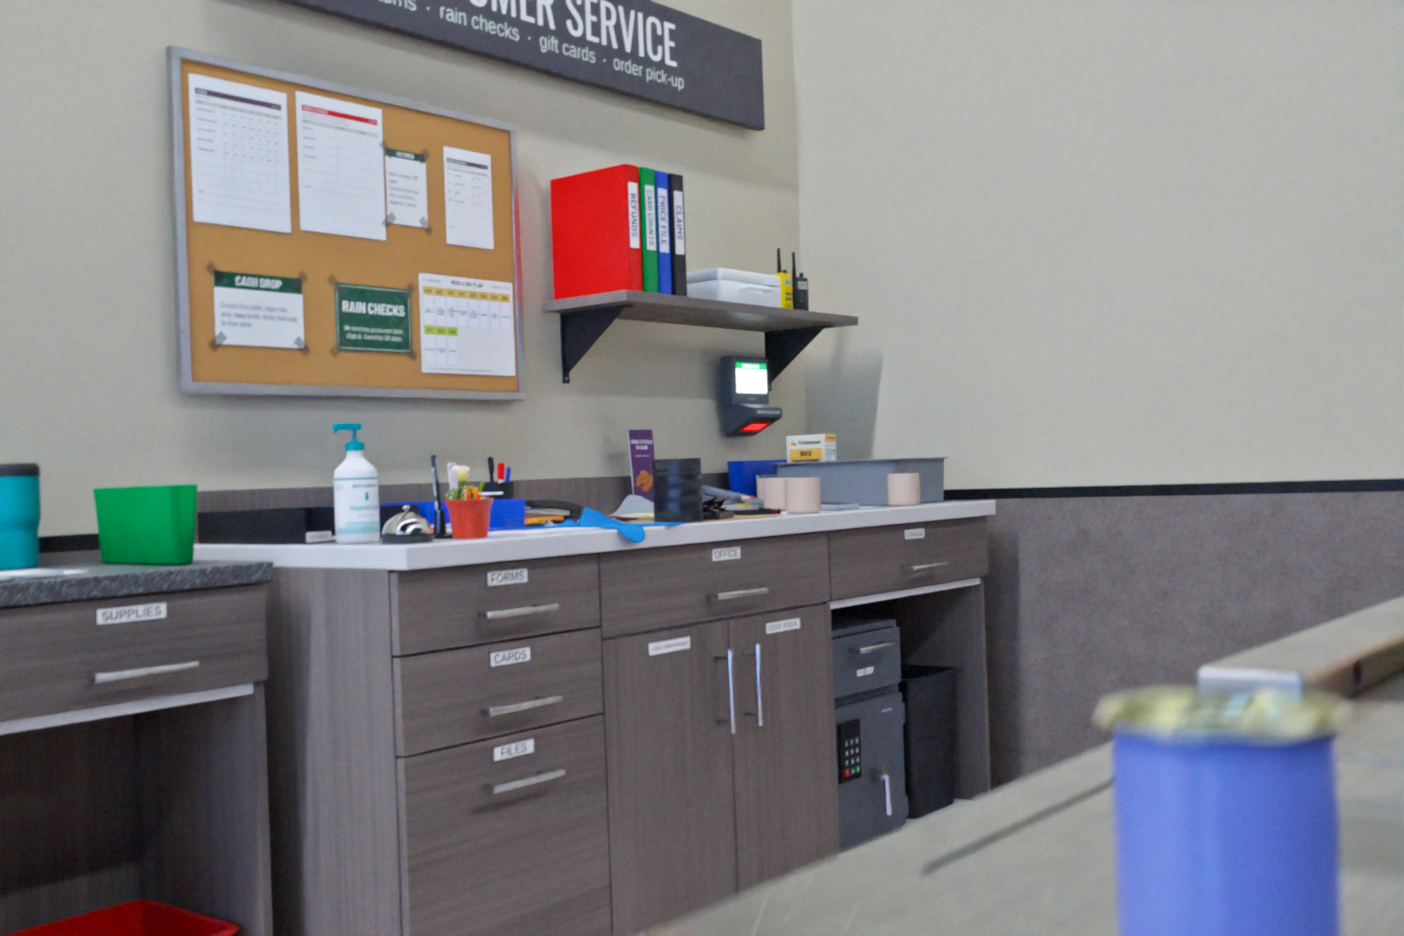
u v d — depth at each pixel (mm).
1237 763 337
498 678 2468
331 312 2980
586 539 2608
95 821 2563
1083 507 3823
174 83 2713
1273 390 3515
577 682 2618
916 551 3563
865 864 569
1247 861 336
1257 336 3536
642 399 3789
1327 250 3431
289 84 2917
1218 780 338
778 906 518
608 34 3650
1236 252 3564
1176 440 3667
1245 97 3543
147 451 2693
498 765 2462
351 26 3089
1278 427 3510
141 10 2710
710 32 3977
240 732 2416
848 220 4267
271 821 2523
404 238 3136
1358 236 3387
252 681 2364
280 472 2917
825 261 4321
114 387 2646
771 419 4035
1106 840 594
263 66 2866
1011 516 3954
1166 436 3683
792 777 3128
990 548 3996
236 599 2345
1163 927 346
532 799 2522
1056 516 3872
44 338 2547
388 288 3095
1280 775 336
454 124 3258
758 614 3069
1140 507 3726
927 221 4102
